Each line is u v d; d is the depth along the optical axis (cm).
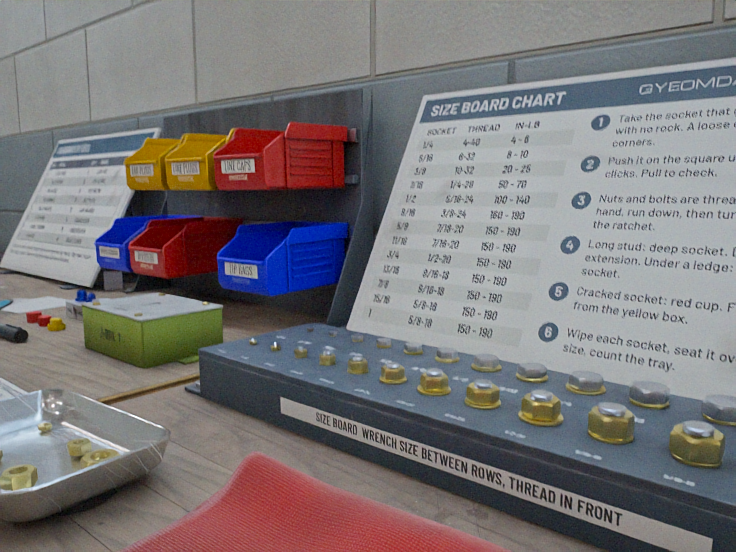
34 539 30.3
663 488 27.3
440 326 60.1
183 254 85.5
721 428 33.6
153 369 59.3
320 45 85.8
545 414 34.2
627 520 28.4
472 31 70.1
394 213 69.6
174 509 33.2
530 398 35.0
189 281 105.3
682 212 50.3
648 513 27.8
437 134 70.3
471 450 33.9
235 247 76.9
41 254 121.1
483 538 30.4
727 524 25.7
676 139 53.0
